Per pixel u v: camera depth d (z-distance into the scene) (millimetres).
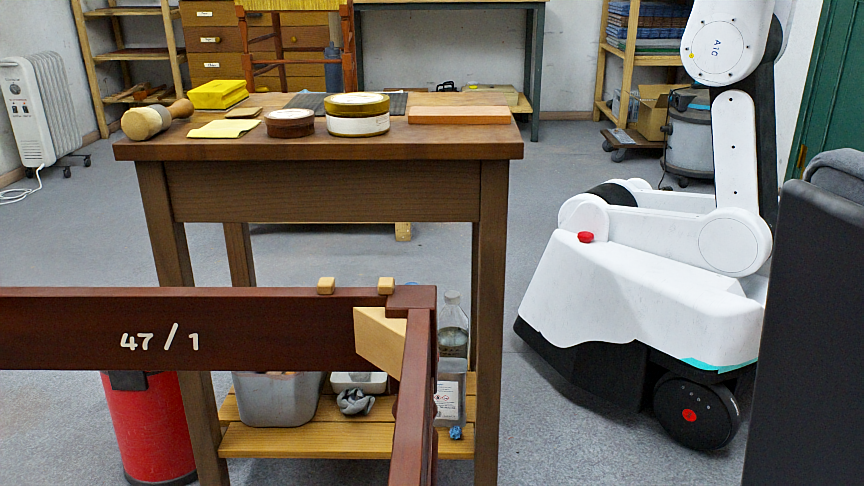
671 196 1615
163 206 978
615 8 3893
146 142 928
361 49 4182
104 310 672
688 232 1435
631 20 3460
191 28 3732
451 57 4257
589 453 1424
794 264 448
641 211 1510
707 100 2906
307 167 954
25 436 1493
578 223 1603
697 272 1409
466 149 914
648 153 3626
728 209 1371
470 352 1437
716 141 1367
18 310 674
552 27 4168
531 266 2299
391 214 982
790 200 441
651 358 1401
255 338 682
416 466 436
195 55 3793
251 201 978
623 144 3374
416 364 546
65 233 2623
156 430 1275
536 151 3686
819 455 454
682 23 3787
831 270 414
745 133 1321
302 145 917
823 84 2563
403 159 922
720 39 1269
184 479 1341
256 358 692
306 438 1202
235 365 696
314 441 1195
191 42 3764
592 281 1494
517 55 4243
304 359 691
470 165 948
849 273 399
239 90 1190
